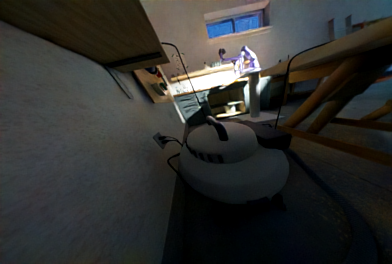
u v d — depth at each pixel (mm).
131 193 223
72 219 130
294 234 286
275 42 1635
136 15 177
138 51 283
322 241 263
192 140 259
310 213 321
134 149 289
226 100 2052
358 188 358
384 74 1980
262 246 277
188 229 350
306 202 351
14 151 111
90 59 272
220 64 1562
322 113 569
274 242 279
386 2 1549
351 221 275
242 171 183
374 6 1556
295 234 285
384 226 265
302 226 297
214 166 205
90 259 131
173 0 1246
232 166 194
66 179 140
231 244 293
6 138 110
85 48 227
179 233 322
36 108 141
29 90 141
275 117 1238
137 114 380
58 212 122
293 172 474
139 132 345
